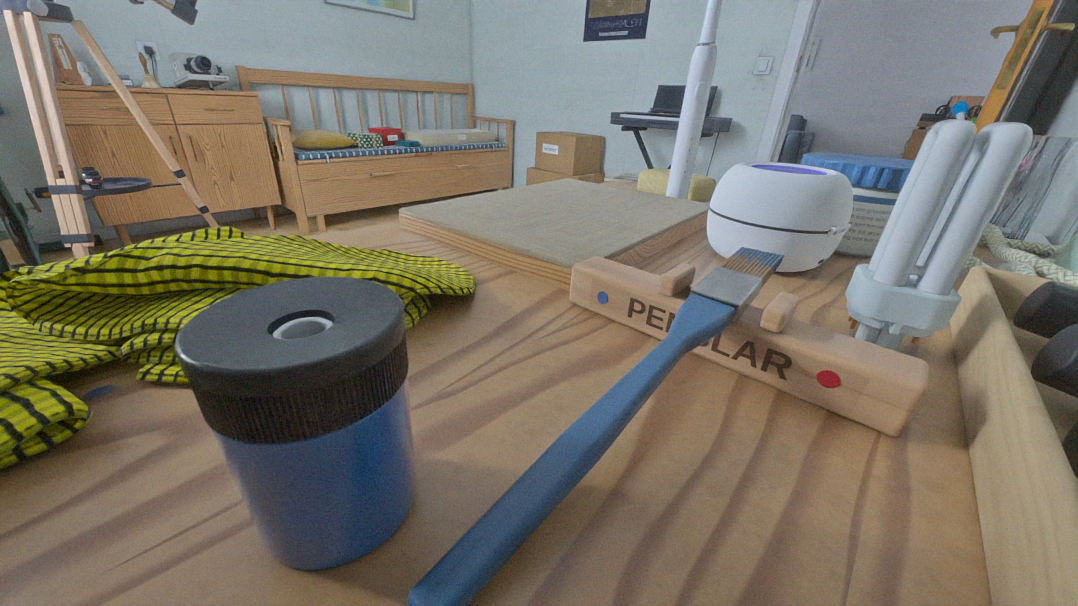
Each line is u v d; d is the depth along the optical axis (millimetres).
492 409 152
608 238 289
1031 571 90
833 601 98
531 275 265
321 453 83
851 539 112
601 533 111
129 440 132
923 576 104
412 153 2986
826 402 158
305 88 2866
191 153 2211
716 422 152
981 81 4570
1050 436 109
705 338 158
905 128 5084
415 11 3237
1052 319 188
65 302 182
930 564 107
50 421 122
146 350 162
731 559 106
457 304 227
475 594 91
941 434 151
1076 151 1022
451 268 261
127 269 168
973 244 164
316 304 98
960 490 129
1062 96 1399
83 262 209
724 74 2433
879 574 104
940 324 176
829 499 124
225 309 91
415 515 113
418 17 3270
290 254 193
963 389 171
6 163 2040
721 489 125
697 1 2414
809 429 151
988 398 145
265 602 92
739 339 174
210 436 135
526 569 101
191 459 126
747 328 171
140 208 2135
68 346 162
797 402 164
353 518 95
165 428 137
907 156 4074
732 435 146
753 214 273
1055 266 270
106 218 2056
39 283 160
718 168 2610
